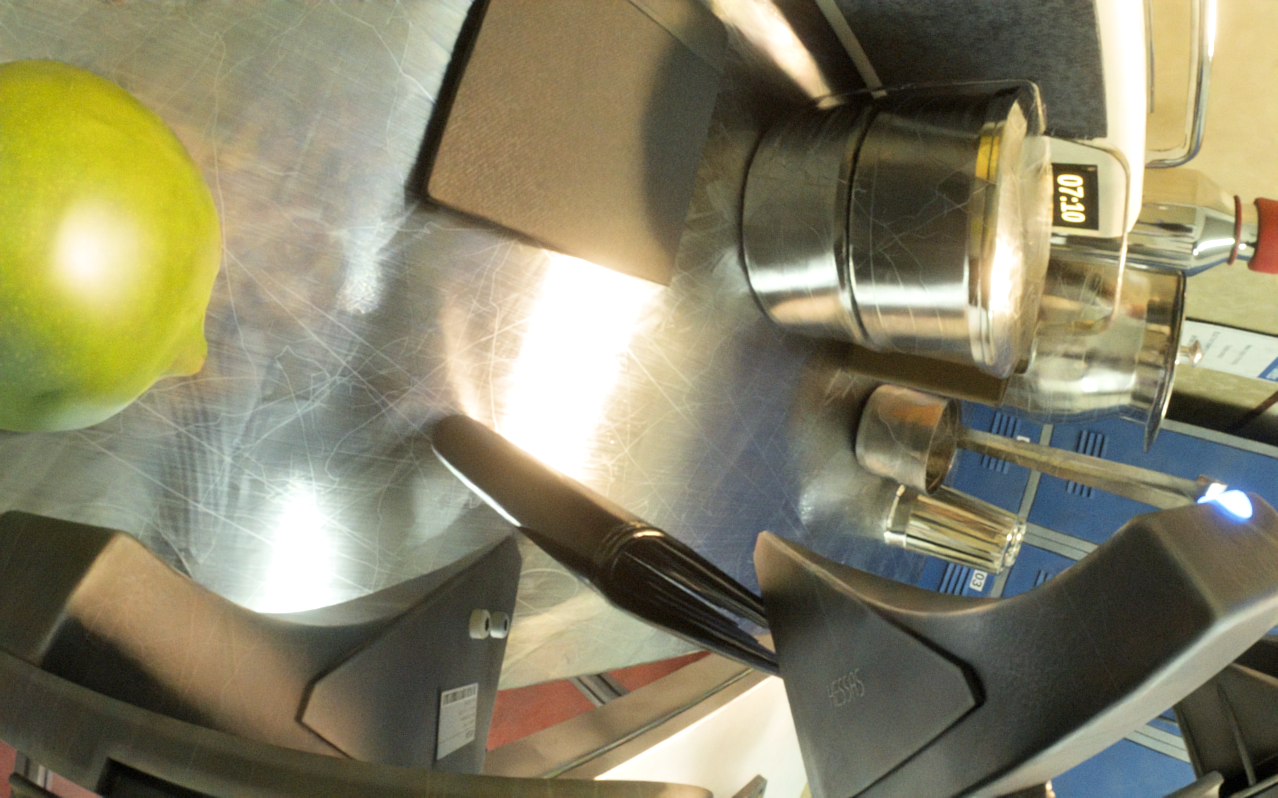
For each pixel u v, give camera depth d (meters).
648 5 0.157
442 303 0.147
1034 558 0.929
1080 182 0.233
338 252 0.124
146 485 0.099
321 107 0.111
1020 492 0.981
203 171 0.096
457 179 0.131
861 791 0.072
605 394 0.196
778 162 0.211
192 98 0.090
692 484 0.243
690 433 0.234
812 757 0.094
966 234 0.157
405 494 0.150
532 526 0.109
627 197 0.170
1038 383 0.410
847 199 0.188
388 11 0.115
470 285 0.152
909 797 0.059
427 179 0.132
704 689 0.367
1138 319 0.351
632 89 0.161
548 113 0.144
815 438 0.316
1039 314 0.393
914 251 0.174
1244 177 0.293
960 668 0.050
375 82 0.119
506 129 0.136
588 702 1.544
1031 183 0.169
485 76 0.128
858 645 0.076
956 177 0.158
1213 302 0.491
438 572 0.094
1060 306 0.382
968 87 0.212
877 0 0.187
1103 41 0.151
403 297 0.138
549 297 0.171
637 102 0.164
